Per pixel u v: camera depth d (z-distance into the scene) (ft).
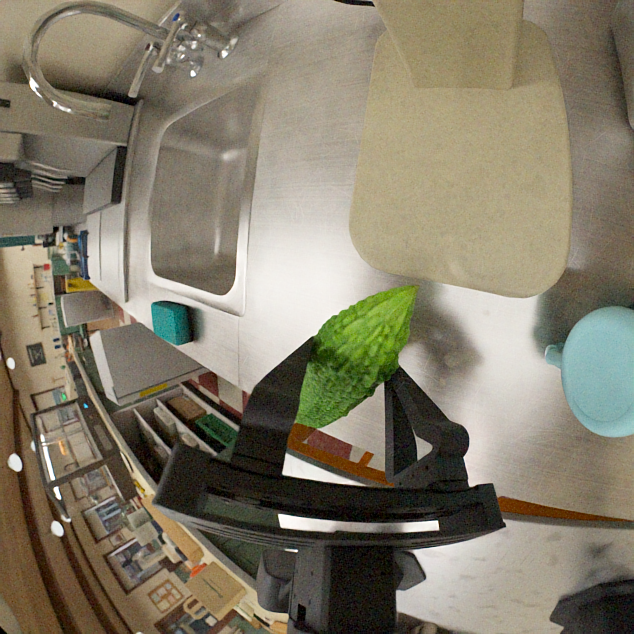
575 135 0.403
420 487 0.328
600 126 0.352
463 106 0.458
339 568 0.199
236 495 0.263
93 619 4.342
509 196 0.456
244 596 2.579
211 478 0.232
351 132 0.747
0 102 0.632
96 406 5.229
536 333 0.564
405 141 0.553
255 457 0.266
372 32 0.616
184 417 5.965
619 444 0.413
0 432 7.156
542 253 0.438
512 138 0.420
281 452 0.282
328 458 1.317
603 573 0.415
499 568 0.739
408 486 0.356
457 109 0.468
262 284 1.046
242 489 0.238
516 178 0.438
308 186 0.865
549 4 0.288
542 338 0.555
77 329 17.370
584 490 0.471
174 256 1.779
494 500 0.283
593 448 0.466
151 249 1.601
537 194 0.420
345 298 0.861
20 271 12.952
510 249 0.477
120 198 1.796
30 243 3.232
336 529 1.265
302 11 0.720
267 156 0.938
